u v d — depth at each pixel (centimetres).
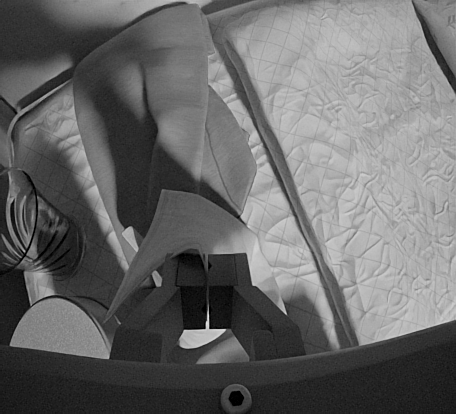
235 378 5.4
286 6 35.9
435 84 37.3
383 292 26.0
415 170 33.5
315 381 5.3
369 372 5.4
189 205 25.5
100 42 42.3
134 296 29.6
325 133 29.8
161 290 8.4
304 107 30.4
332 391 5.1
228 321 9.5
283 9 35.0
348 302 27.4
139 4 40.5
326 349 29.5
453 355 5.5
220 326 9.6
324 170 29.3
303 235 32.5
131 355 6.4
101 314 17.7
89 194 32.2
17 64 35.8
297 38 32.6
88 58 35.3
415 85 36.8
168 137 29.4
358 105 35.0
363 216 27.9
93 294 29.2
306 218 31.4
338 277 28.2
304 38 33.7
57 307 15.8
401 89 36.9
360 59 36.8
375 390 5.0
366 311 26.3
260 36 32.0
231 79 37.4
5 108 37.5
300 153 30.2
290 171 30.7
